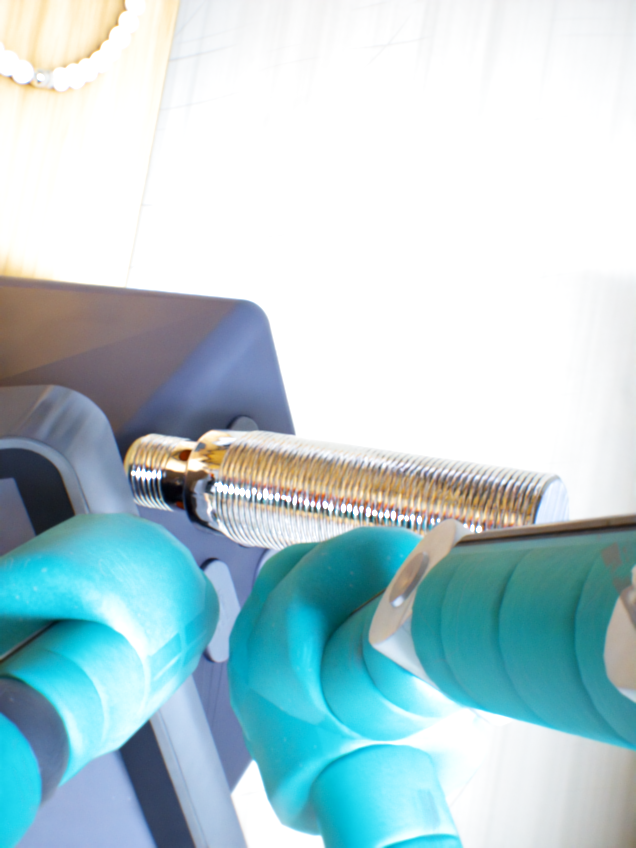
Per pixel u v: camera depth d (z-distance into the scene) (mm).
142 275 406
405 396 364
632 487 334
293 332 381
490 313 357
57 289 275
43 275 349
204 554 249
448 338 361
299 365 379
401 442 362
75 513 195
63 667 130
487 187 362
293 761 136
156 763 225
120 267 377
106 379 244
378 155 378
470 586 100
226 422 250
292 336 381
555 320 349
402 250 370
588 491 339
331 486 203
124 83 369
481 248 360
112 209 371
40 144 342
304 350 379
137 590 144
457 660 102
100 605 140
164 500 221
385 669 121
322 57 390
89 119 358
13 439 188
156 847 242
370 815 129
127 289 270
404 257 370
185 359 245
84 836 241
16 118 333
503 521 191
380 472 202
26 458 190
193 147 404
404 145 375
